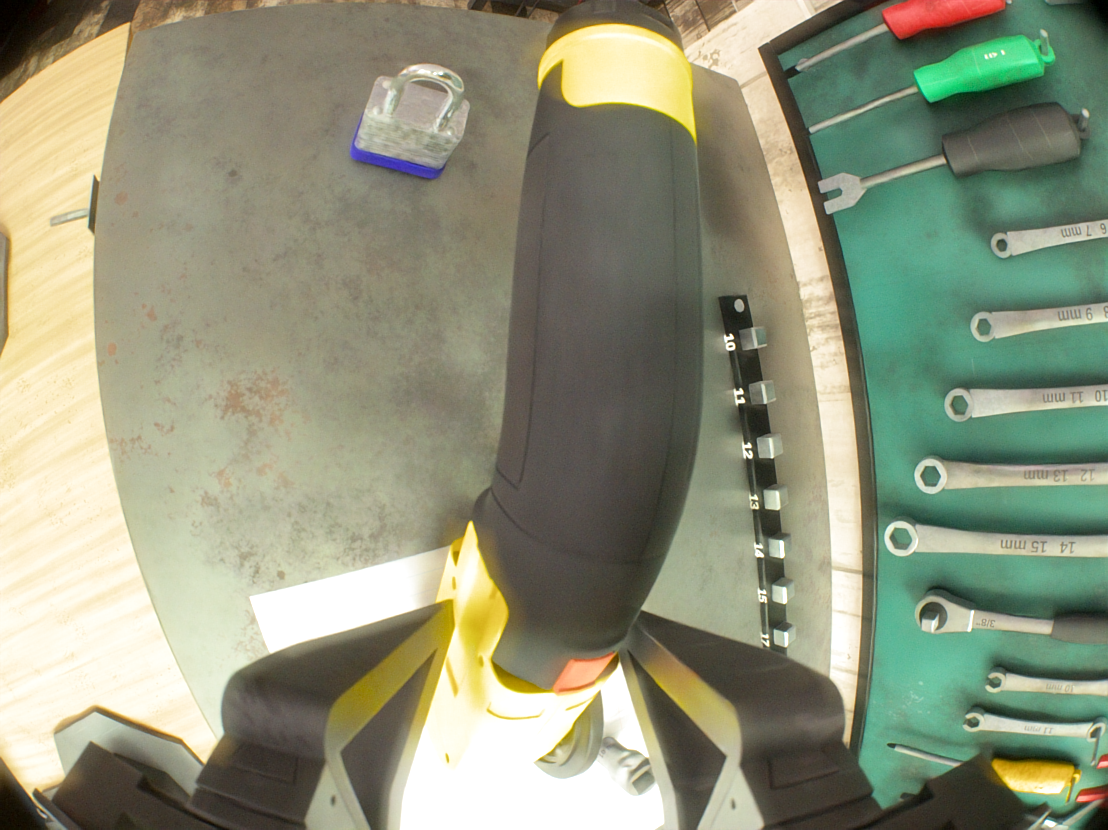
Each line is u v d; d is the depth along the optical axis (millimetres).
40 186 198
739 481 290
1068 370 165
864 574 302
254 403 162
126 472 133
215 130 149
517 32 224
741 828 51
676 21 1400
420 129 162
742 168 312
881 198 247
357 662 76
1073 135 109
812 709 60
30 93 159
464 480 204
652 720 96
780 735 58
